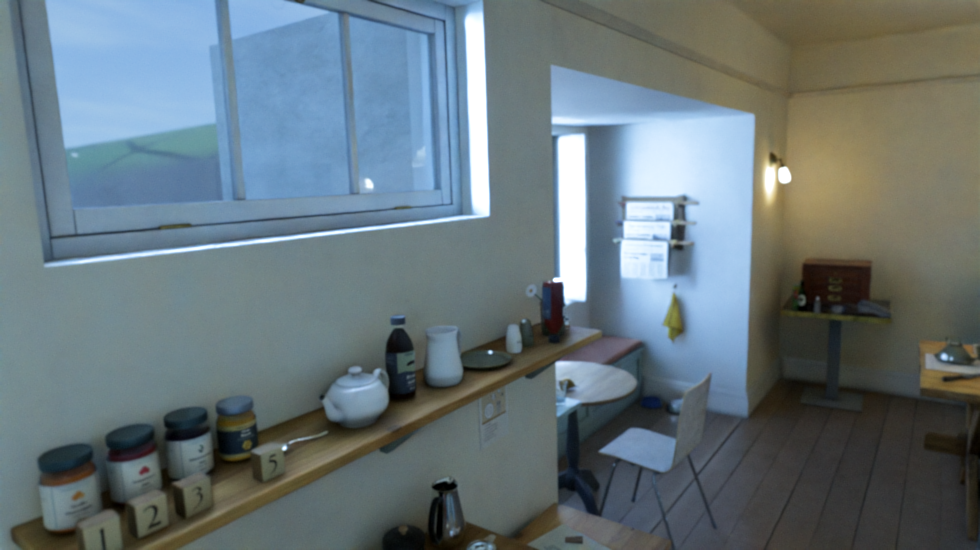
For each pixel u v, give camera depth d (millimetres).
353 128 1552
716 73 3505
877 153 4747
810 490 3479
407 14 1672
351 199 1554
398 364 1380
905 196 4679
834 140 4904
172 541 887
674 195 4623
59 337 963
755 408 4688
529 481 2129
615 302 5029
